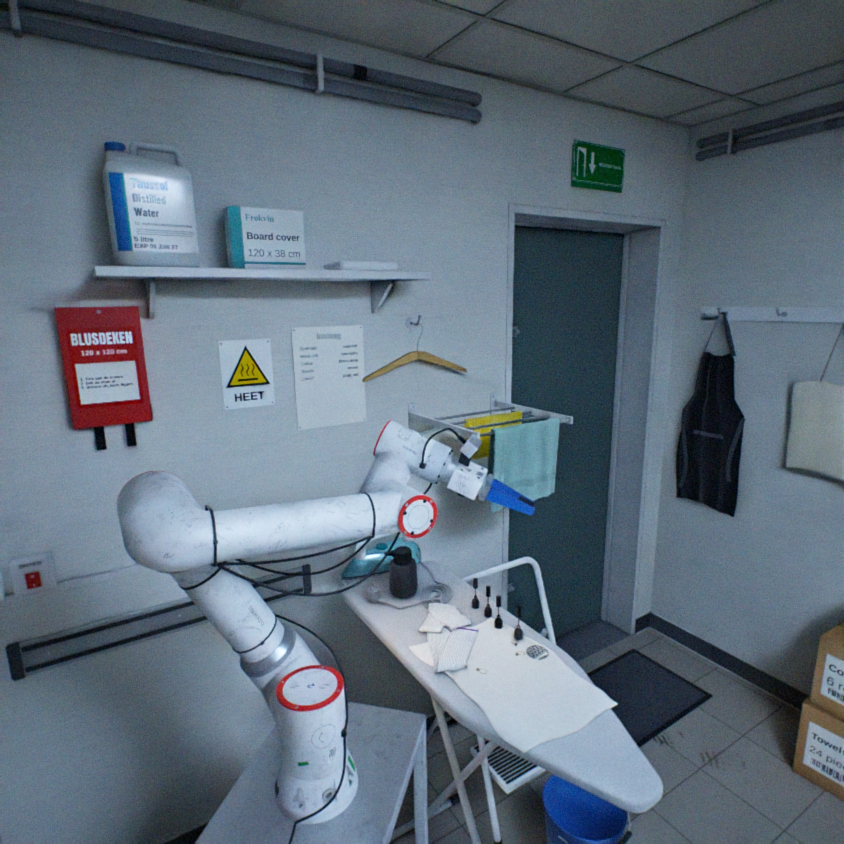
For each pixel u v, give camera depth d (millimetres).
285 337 1668
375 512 934
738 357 2418
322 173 1640
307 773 938
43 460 1395
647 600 2959
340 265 1562
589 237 2529
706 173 2435
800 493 2274
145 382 1447
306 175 1617
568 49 1699
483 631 1482
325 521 886
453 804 1946
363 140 1689
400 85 1684
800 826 1860
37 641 1448
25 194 1284
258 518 838
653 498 2824
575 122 2118
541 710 1194
